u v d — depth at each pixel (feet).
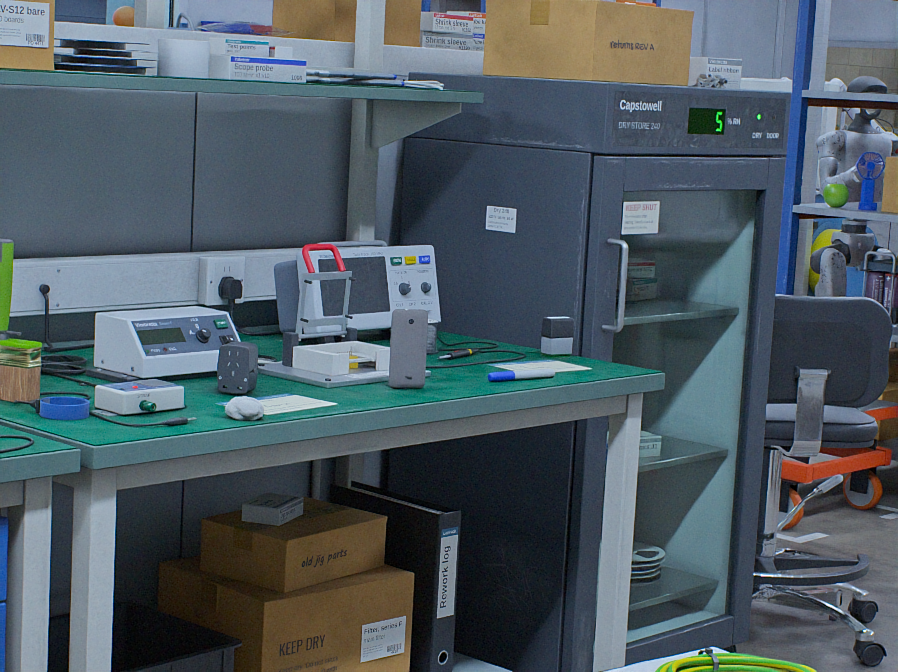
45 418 8.261
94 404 8.655
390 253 11.194
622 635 10.790
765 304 12.600
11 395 8.603
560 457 11.511
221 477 11.645
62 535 10.819
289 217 11.769
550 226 11.447
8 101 10.171
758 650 13.843
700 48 41.753
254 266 11.268
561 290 11.420
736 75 12.524
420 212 12.200
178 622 10.002
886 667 13.606
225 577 10.307
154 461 7.981
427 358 10.602
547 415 10.046
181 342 9.430
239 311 11.571
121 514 11.112
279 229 11.721
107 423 8.222
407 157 12.249
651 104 11.395
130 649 10.286
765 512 14.122
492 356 10.811
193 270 10.929
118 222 10.811
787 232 19.374
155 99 10.887
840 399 13.233
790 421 13.476
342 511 10.733
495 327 11.812
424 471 12.326
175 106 11.000
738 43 42.782
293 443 8.709
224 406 8.779
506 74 11.953
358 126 11.889
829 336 13.161
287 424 8.512
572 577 11.515
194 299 10.963
